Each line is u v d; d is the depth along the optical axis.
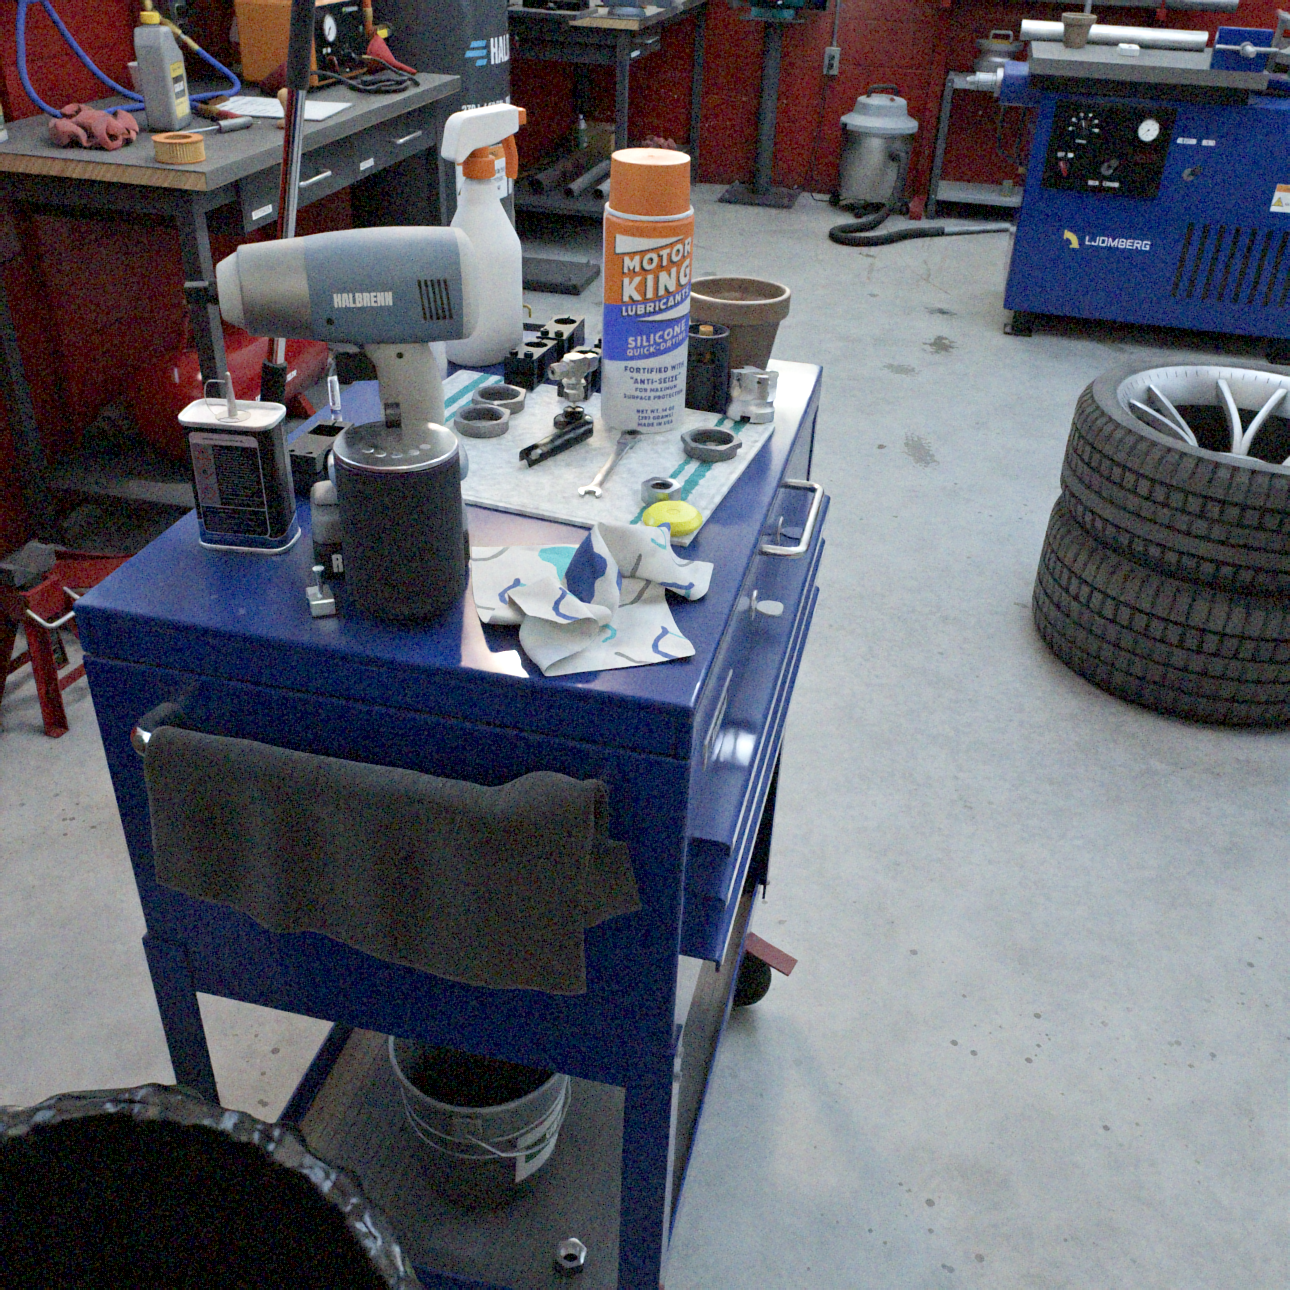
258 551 0.992
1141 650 2.484
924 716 2.506
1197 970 1.951
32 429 2.775
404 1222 1.359
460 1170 1.329
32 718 2.387
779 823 2.211
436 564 0.882
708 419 1.255
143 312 3.208
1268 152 4.083
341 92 3.116
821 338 4.465
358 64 3.257
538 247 5.341
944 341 4.489
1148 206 4.246
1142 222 4.276
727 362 1.270
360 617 0.918
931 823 2.226
